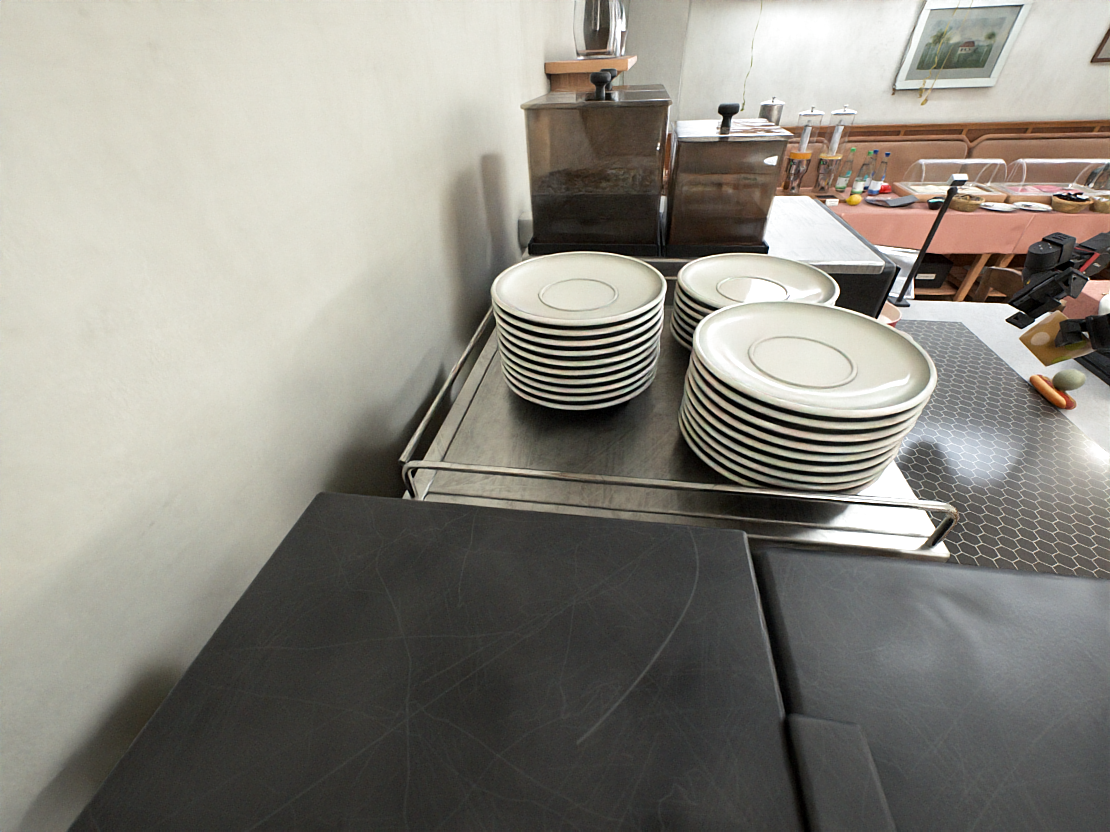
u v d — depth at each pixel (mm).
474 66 662
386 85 437
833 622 171
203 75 254
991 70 3516
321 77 348
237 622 170
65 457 202
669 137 3896
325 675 154
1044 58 3443
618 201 562
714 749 134
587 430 364
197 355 262
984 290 1969
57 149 192
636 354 342
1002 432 1125
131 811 127
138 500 234
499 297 347
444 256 600
